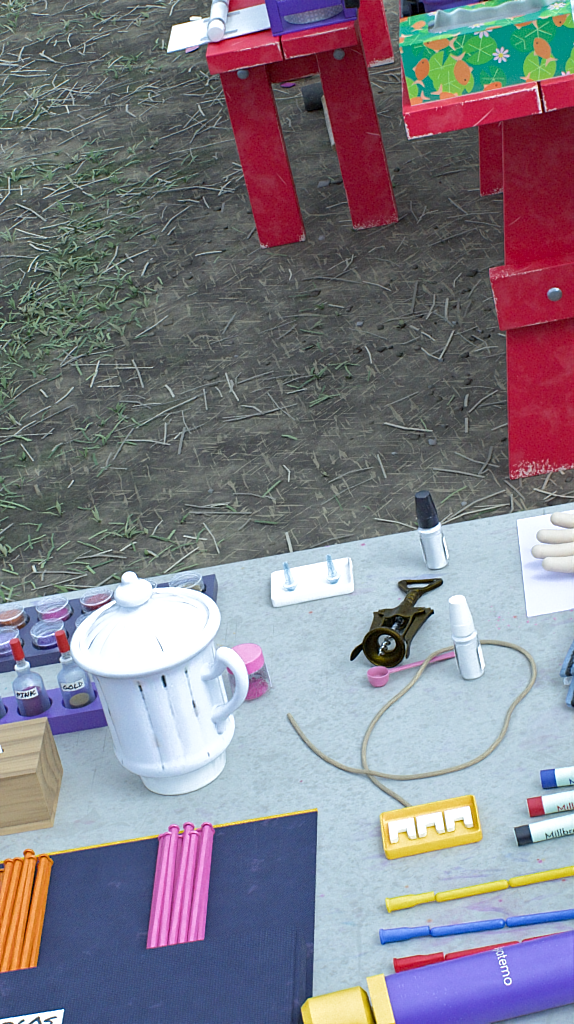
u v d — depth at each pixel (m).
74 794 2.098
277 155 4.906
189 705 2.013
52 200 5.497
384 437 4.181
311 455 4.181
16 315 4.978
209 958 1.826
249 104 4.858
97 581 3.965
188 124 5.733
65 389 4.623
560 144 3.694
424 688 2.122
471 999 1.713
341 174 5.258
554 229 3.757
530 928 1.820
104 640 2.006
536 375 3.871
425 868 1.907
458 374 4.325
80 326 4.861
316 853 1.951
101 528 4.118
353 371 4.425
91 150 5.723
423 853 1.924
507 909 1.844
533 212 3.745
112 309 4.900
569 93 3.316
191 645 1.987
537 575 2.238
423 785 2.001
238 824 2.004
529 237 3.764
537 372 3.869
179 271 4.993
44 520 4.186
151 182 5.461
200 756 2.033
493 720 2.059
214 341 4.665
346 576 2.309
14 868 1.995
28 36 6.592
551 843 1.901
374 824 1.970
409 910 1.867
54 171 5.655
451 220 4.918
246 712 2.149
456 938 1.828
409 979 1.724
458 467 4.034
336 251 4.909
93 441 4.407
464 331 4.458
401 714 2.095
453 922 1.844
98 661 2.001
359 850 1.945
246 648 2.162
